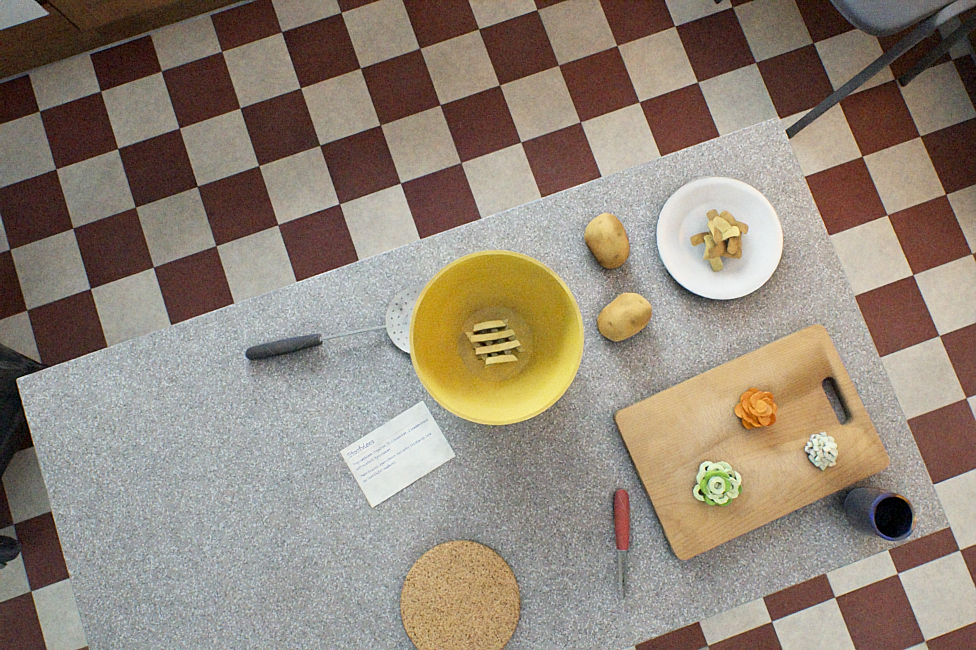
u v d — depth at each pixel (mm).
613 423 825
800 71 1702
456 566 794
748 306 843
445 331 813
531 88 1694
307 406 826
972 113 1691
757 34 1713
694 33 1713
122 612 798
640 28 1714
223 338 836
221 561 805
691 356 835
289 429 823
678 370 833
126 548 806
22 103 1685
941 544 1570
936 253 1649
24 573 1554
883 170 1673
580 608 800
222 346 834
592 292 844
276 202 1658
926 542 1570
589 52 1706
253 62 1699
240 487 815
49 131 1677
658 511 794
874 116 1689
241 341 835
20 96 1687
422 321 752
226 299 1630
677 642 1542
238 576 803
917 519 813
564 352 773
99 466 817
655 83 1697
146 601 799
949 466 1590
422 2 1720
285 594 801
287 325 838
